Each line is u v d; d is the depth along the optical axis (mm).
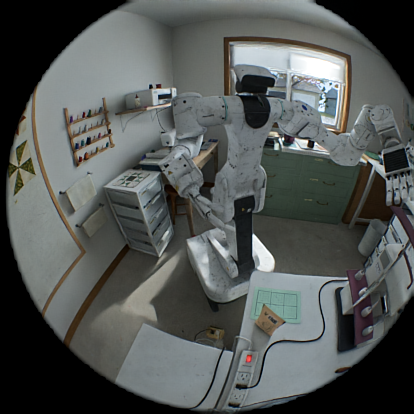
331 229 1836
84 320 886
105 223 1304
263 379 297
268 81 474
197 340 933
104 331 868
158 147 1979
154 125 1814
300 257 1542
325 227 1873
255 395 242
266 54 1535
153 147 1879
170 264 1513
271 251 1632
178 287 1314
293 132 677
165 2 773
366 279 430
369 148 1725
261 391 255
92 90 904
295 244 1689
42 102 506
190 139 768
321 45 1253
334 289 541
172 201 1827
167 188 1778
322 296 527
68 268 867
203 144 2057
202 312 1134
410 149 211
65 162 849
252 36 1423
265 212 2039
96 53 762
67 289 834
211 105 498
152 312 1102
